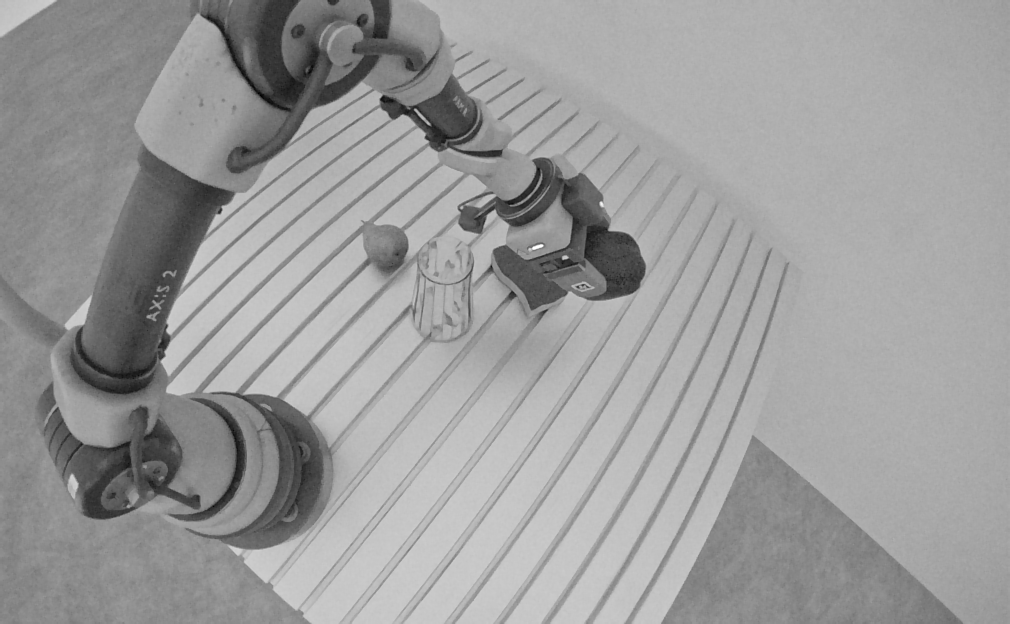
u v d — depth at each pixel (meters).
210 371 0.475
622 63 0.743
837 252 0.727
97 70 1.630
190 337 0.485
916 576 1.253
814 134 0.598
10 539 0.800
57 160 1.363
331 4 0.110
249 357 0.491
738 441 0.557
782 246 0.817
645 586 0.462
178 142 0.114
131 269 0.134
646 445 0.534
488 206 0.397
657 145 0.847
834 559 1.258
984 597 0.982
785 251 0.820
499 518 0.471
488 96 0.746
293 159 0.620
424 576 0.432
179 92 0.106
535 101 0.762
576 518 0.485
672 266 0.655
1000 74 0.301
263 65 0.110
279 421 0.391
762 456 1.378
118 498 0.174
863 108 0.502
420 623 0.410
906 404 0.826
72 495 0.148
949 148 0.431
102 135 1.456
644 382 0.568
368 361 0.517
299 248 0.565
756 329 0.640
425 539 0.449
